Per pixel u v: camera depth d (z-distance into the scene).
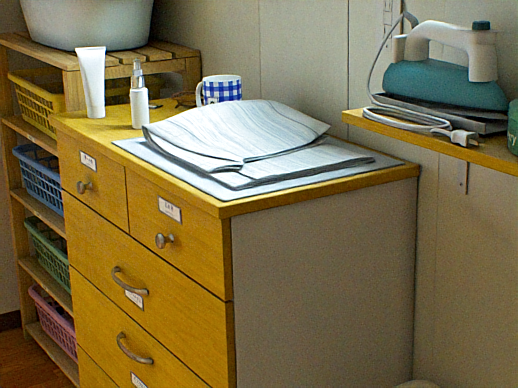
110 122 2.061
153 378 1.911
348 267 1.683
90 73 2.074
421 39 1.501
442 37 1.451
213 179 1.630
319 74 1.929
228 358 1.598
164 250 1.741
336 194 1.626
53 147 2.398
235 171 1.642
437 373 1.777
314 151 1.747
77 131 1.996
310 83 1.964
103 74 2.087
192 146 1.761
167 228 1.711
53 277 2.720
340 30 1.840
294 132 1.805
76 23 2.290
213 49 2.299
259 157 1.706
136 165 1.752
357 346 1.744
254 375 1.634
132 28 2.326
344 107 1.876
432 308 1.753
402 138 1.415
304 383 1.699
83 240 2.128
